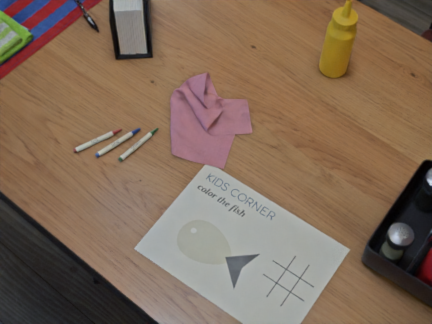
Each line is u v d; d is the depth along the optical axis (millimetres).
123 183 1184
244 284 1092
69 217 1149
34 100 1272
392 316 1069
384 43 1353
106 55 1328
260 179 1192
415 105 1277
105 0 1402
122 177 1190
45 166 1199
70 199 1167
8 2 1394
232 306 1073
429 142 1236
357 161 1213
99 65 1316
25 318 1827
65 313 1835
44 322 1822
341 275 1103
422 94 1290
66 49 1335
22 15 1377
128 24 1254
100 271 1101
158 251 1119
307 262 1112
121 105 1268
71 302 1851
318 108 1271
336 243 1130
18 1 1396
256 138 1235
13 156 1209
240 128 1243
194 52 1335
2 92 1280
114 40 1287
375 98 1284
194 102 1244
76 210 1156
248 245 1126
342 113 1266
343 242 1133
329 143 1232
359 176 1197
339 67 1280
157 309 1070
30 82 1293
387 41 1356
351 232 1142
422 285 1033
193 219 1149
